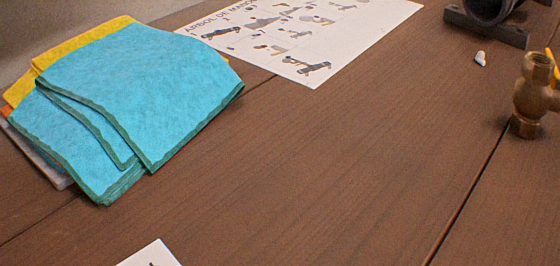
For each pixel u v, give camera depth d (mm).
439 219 296
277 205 307
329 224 293
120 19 482
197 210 302
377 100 419
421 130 381
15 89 392
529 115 361
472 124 389
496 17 518
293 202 310
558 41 560
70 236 279
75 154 316
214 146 360
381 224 293
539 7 672
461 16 573
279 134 374
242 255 272
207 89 394
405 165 343
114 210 300
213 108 389
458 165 343
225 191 318
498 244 276
